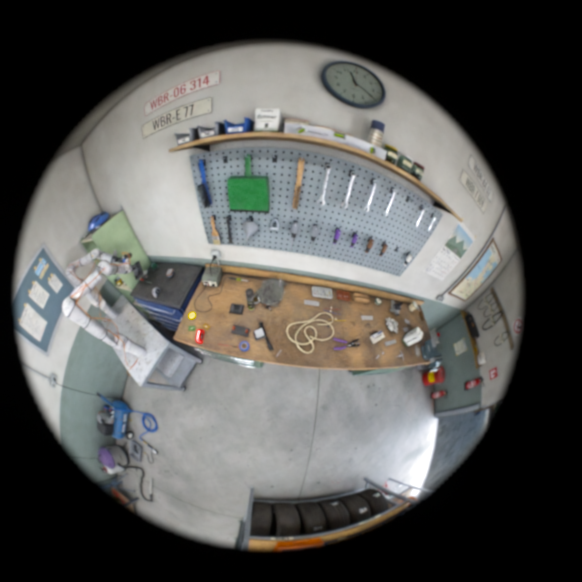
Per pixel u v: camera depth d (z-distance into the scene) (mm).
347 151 365
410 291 1039
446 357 1137
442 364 1178
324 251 916
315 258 1009
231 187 611
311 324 987
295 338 914
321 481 696
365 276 1043
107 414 624
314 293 1138
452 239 482
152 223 893
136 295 999
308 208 702
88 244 658
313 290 1162
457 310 1016
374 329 965
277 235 882
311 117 315
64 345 403
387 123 203
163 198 720
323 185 551
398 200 499
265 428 1177
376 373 1315
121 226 792
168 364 1237
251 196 653
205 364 1571
